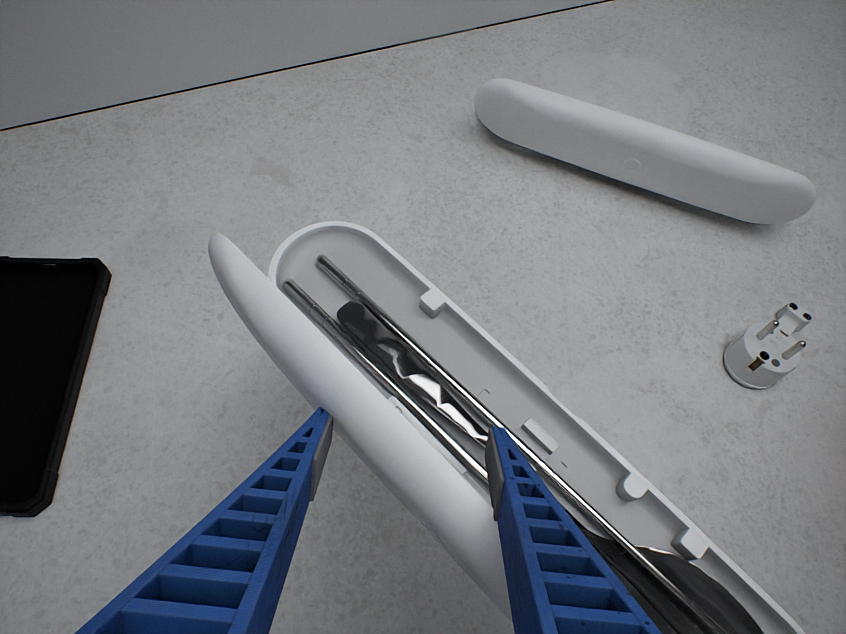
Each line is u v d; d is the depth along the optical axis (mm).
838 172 513
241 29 482
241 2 464
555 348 409
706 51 582
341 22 512
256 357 390
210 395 375
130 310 400
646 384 400
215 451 358
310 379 186
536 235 455
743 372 396
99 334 390
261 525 130
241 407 372
